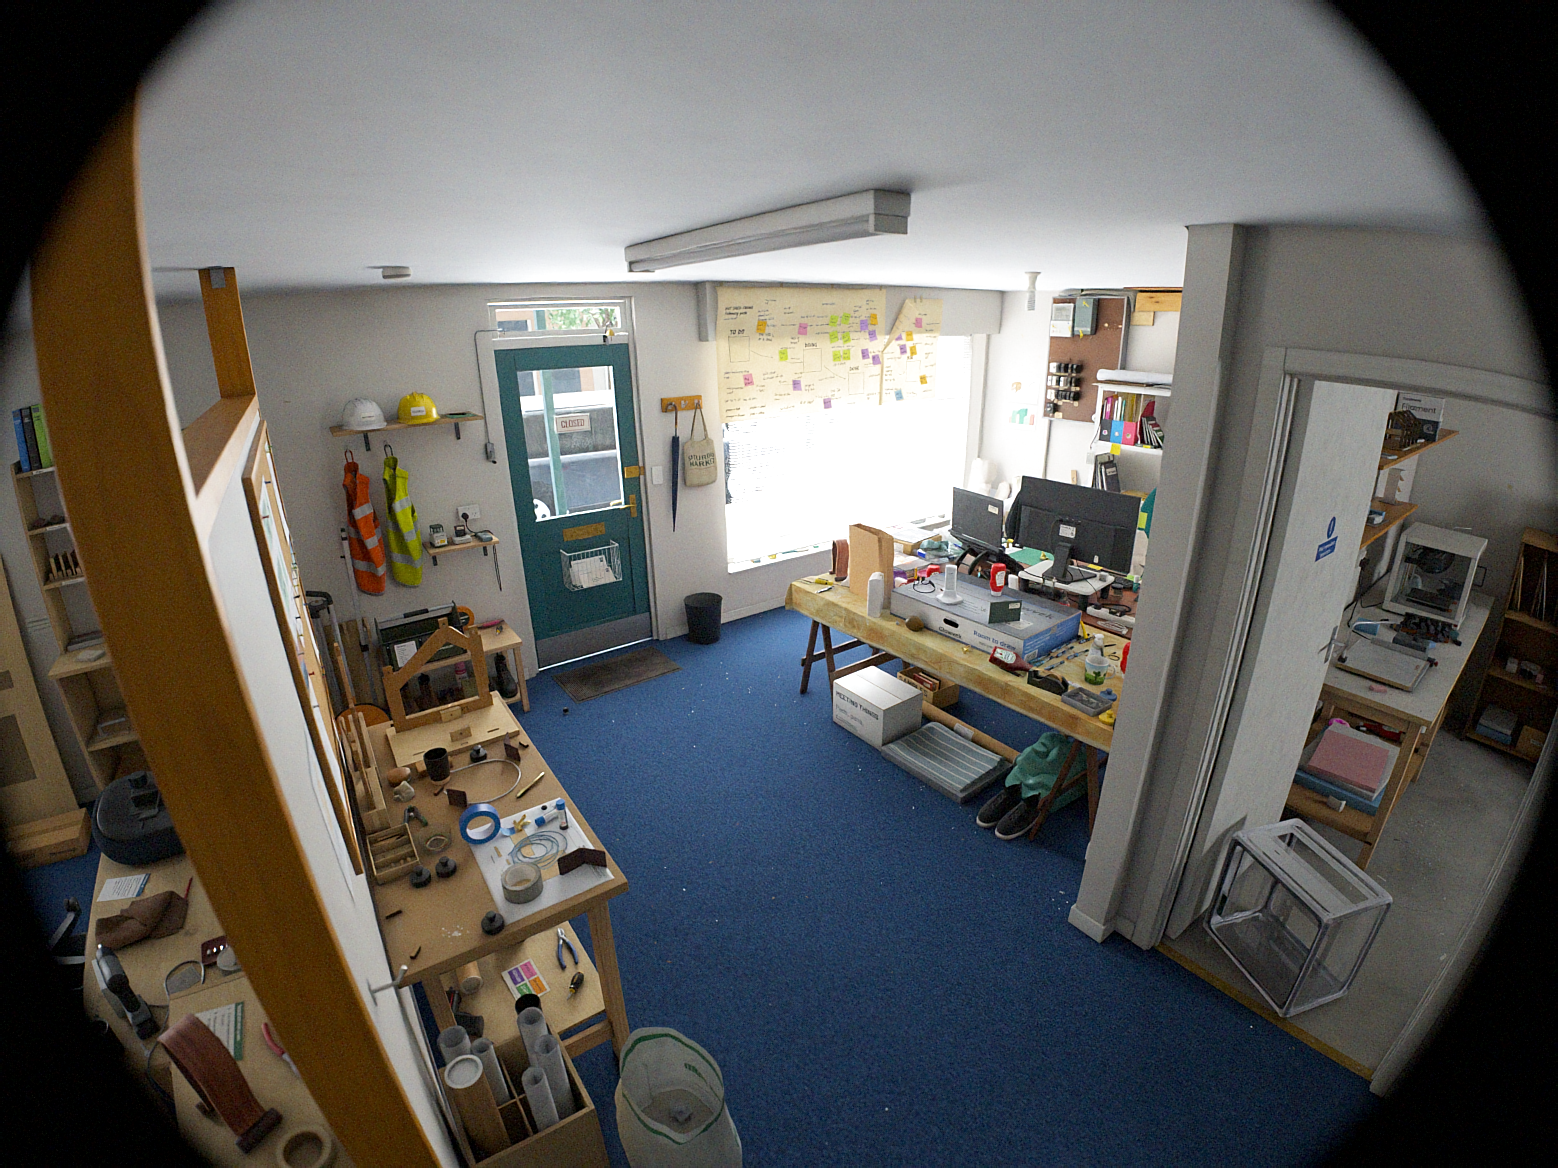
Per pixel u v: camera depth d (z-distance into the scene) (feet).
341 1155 3.112
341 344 11.126
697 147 3.369
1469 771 10.448
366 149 2.936
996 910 8.666
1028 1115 6.151
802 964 7.995
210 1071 2.881
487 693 8.651
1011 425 20.131
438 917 5.556
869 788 11.105
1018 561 13.720
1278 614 6.647
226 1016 3.825
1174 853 7.372
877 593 11.242
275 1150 3.061
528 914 5.618
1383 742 10.251
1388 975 7.034
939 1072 6.650
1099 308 16.900
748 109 2.757
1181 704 7.052
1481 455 11.205
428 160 3.263
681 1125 5.619
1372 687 8.431
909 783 11.203
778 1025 7.237
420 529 12.724
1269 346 5.618
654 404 14.732
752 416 15.710
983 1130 6.048
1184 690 6.996
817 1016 7.332
